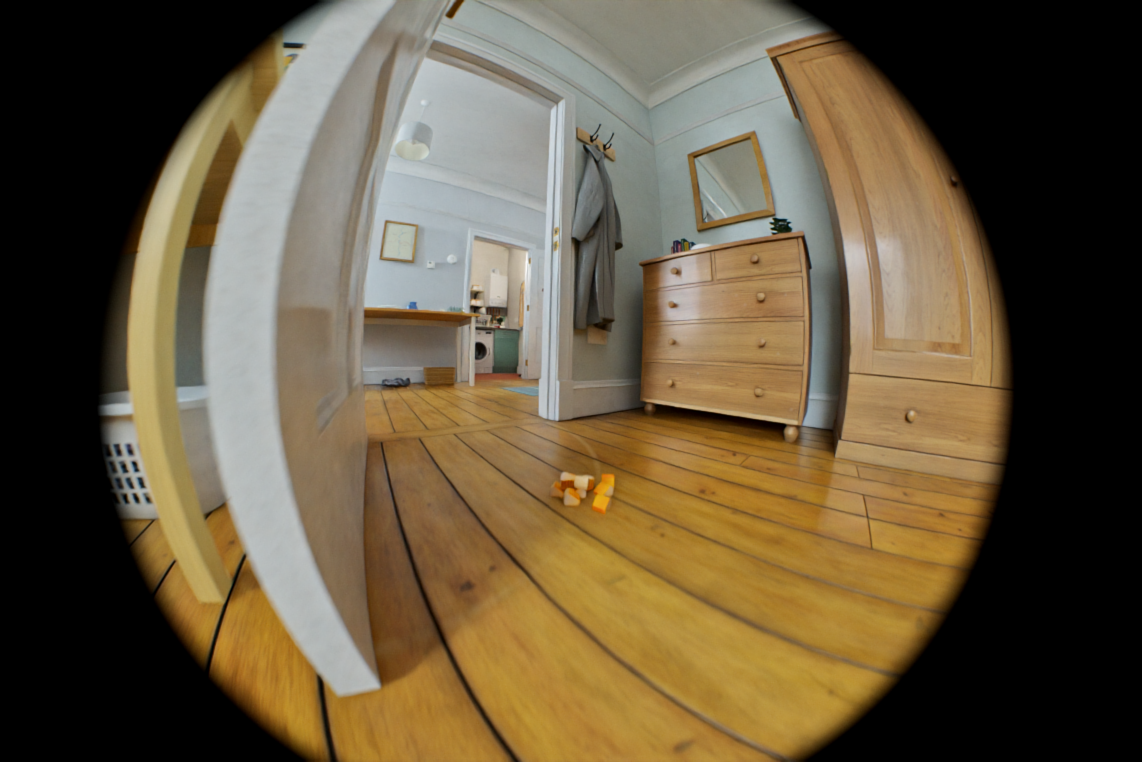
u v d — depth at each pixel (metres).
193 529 0.137
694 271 1.241
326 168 0.141
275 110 0.071
